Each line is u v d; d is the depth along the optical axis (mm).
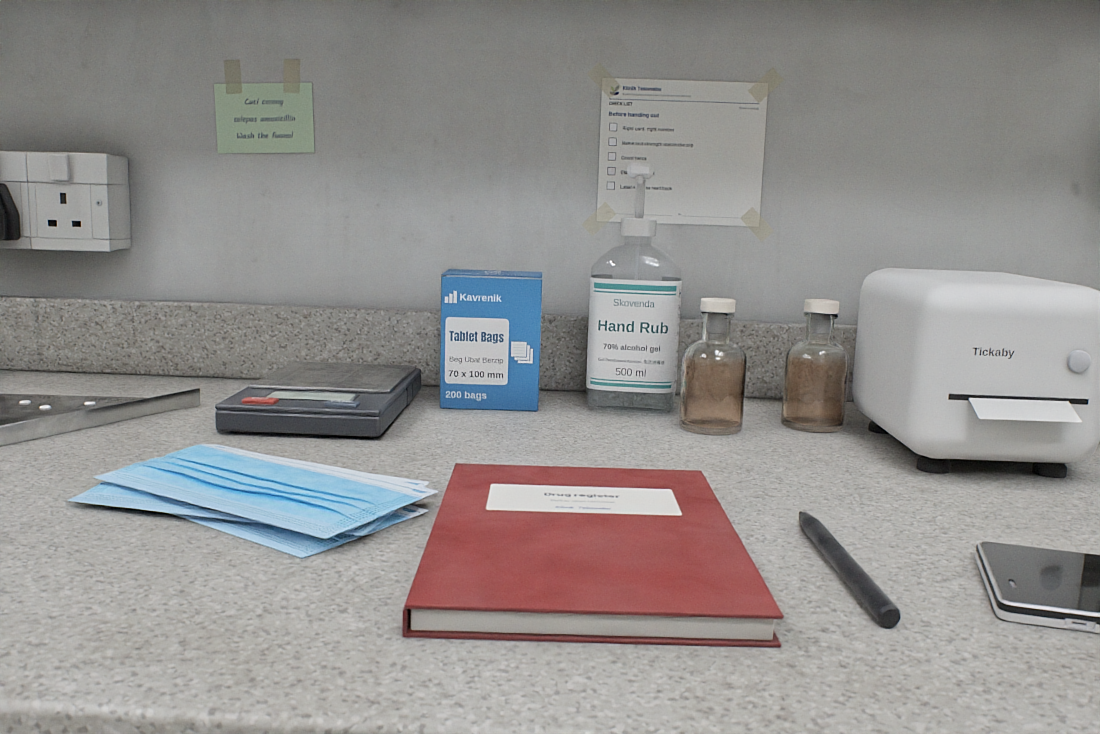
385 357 891
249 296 904
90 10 864
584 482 553
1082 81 847
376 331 887
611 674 357
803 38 849
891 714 334
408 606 379
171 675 344
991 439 626
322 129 876
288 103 872
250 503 509
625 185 874
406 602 380
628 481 558
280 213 890
